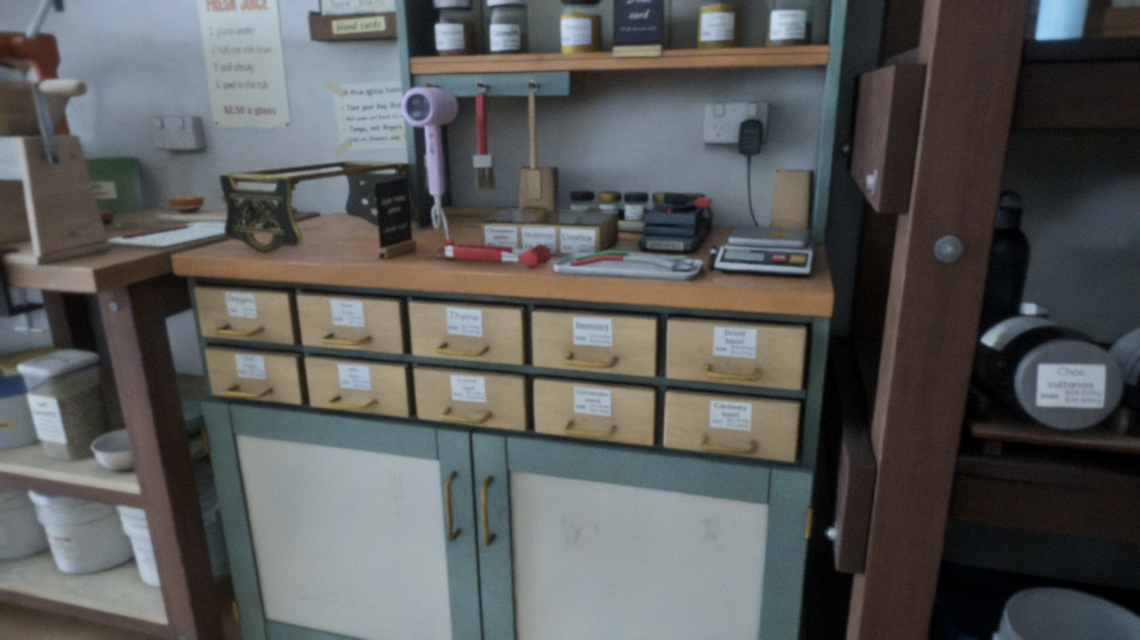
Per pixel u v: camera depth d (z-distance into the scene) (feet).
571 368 3.695
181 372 6.580
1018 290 3.455
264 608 4.856
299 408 4.334
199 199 5.369
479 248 3.908
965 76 2.599
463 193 5.323
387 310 3.895
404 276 3.783
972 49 2.570
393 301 3.875
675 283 3.408
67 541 5.260
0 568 5.431
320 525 4.502
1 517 5.415
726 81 4.610
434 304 3.811
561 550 4.061
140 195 5.890
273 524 4.610
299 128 5.537
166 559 4.703
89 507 5.223
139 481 4.561
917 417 2.995
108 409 5.730
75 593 5.143
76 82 3.712
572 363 3.555
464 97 5.111
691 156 4.803
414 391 4.073
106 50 5.807
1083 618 3.740
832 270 4.768
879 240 4.297
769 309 3.312
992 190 2.680
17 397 5.018
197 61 5.610
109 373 6.490
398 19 4.546
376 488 4.295
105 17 5.721
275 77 5.461
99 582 5.258
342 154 5.501
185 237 4.615
